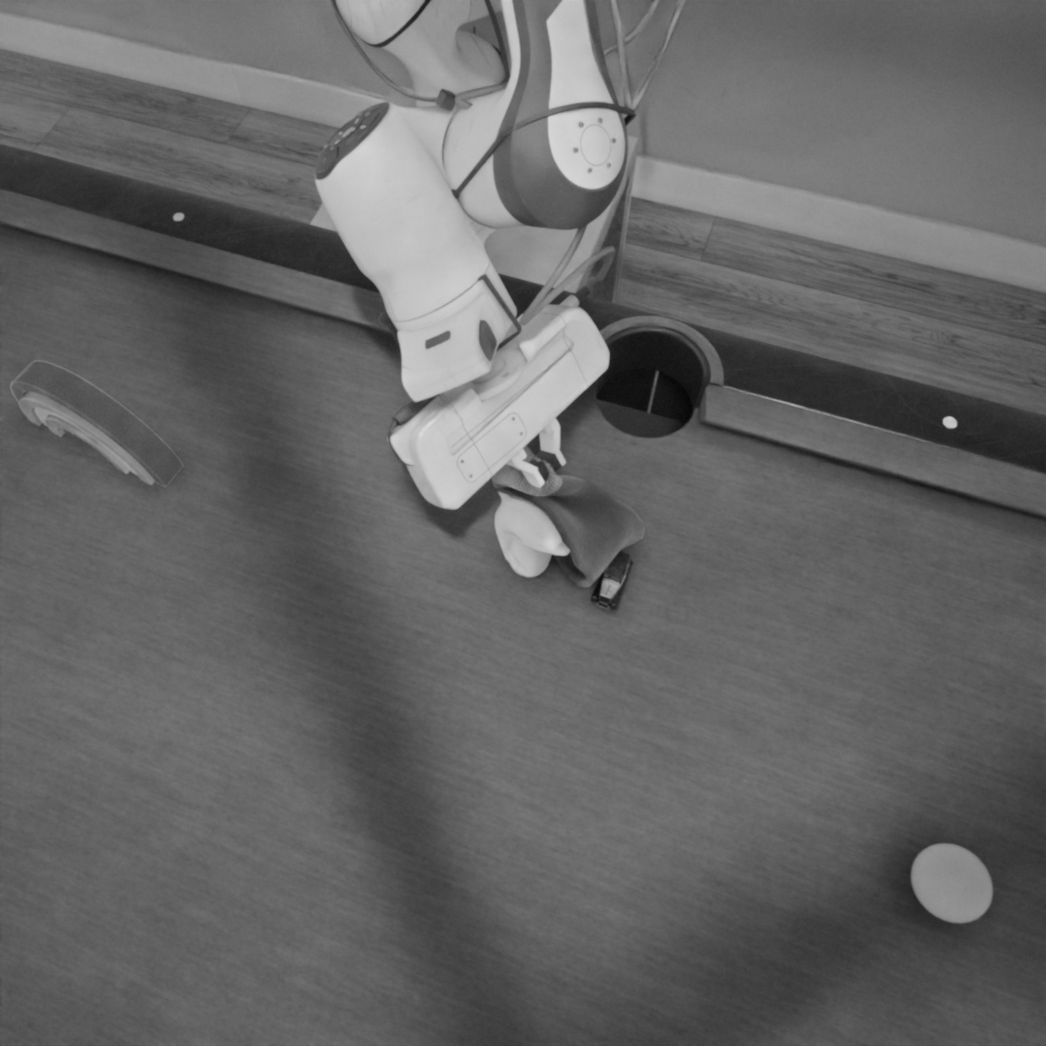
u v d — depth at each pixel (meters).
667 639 0.833
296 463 0.941
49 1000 0.711
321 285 1.004
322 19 2.035
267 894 0.742
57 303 1.060
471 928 0.724
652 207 2.109
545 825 0.759
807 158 1.888
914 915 0.716
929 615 0.834
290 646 0.844
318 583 0.874
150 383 0.998
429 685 0.821
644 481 0.914
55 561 0.897
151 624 0.861
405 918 0.729
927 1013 0.683
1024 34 1.534
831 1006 0.688
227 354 1.013
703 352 0.935
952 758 0.772
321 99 2.223
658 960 0.708
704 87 1.835
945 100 1.679
